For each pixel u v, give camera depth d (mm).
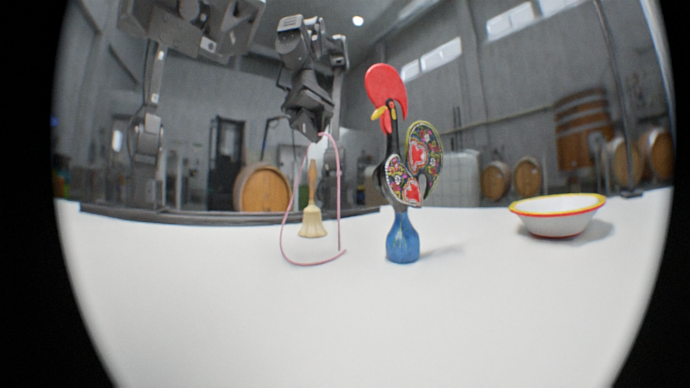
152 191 338
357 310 184
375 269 287
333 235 489
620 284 76
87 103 2700
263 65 13889
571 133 3153
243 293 187
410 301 194
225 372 83
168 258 205
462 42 8377
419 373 101
